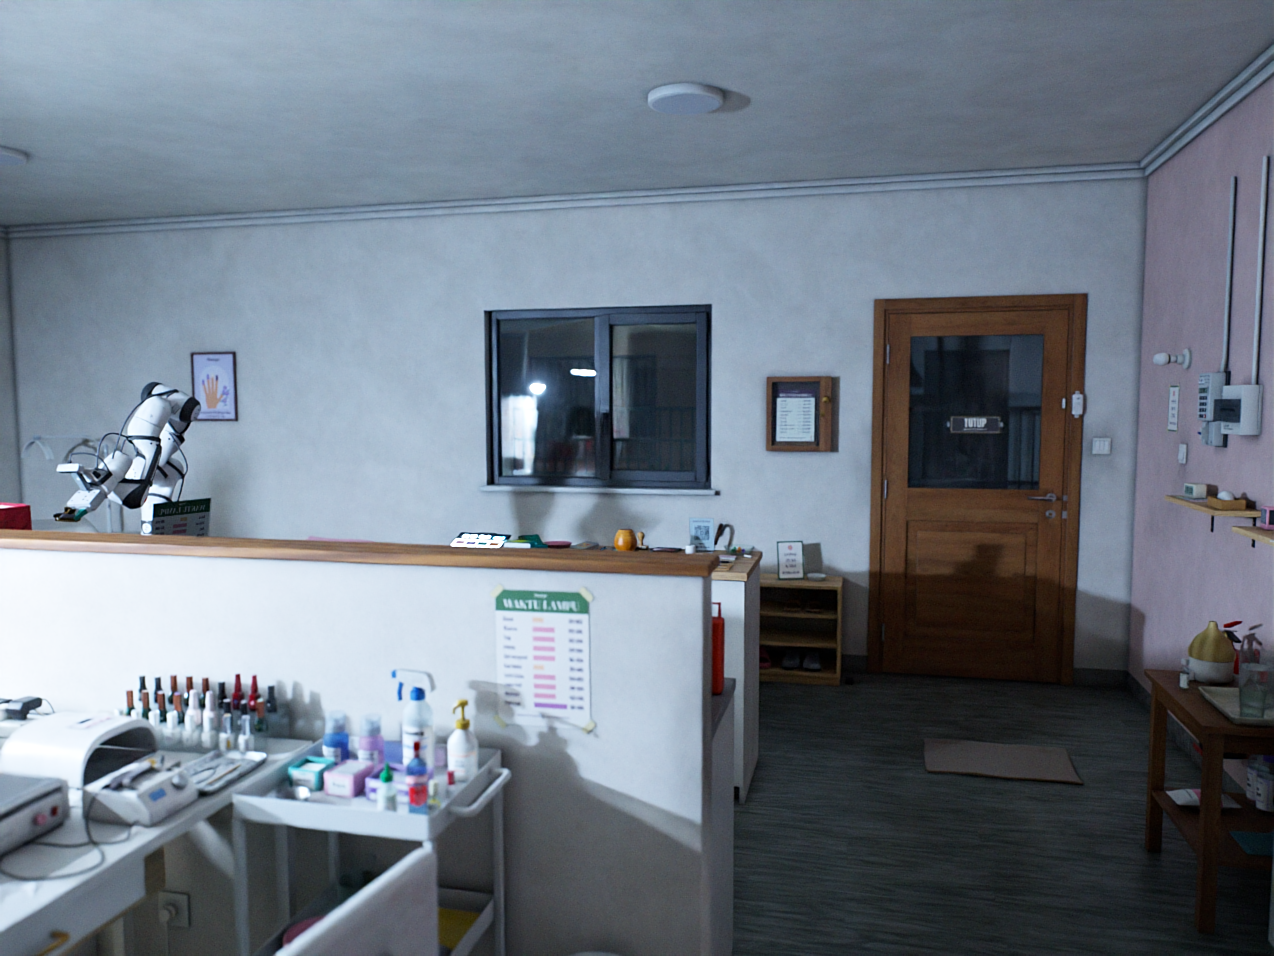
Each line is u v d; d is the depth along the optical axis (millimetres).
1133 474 5061
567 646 2057
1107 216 4992
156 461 3575
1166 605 4503
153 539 2352
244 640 2248
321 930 1280
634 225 5584
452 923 2075
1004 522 5244
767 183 5338
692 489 5615
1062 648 5205
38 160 4809
